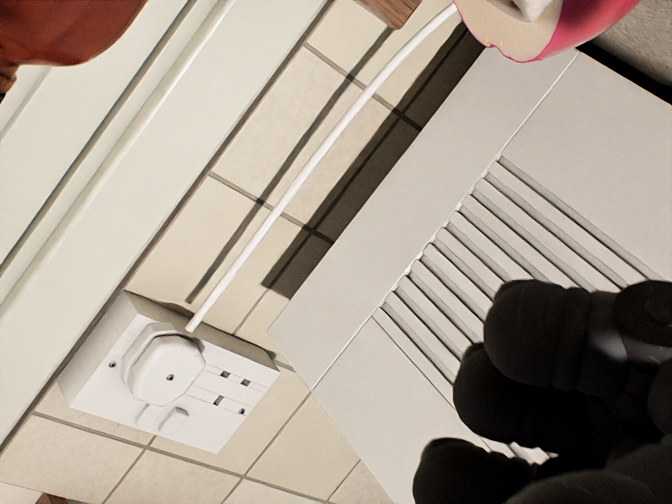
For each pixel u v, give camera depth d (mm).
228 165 747
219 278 797
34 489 821
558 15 410
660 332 135
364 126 787
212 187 750
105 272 735
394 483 620
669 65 562
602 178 600
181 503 910
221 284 740
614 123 608
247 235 788
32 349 740
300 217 804
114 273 739
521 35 440
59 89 668
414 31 762
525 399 153
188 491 907
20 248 711
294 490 974
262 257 807
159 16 674
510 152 652
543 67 659
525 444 156
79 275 726
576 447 154
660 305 139
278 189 780
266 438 918
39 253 714
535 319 139
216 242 778
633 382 138
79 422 807
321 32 725
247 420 894
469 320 626
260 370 824
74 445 817
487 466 162
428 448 168
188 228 759
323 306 711
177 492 901
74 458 824
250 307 828
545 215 617
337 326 696
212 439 839
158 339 734
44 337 740
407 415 631
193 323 747
